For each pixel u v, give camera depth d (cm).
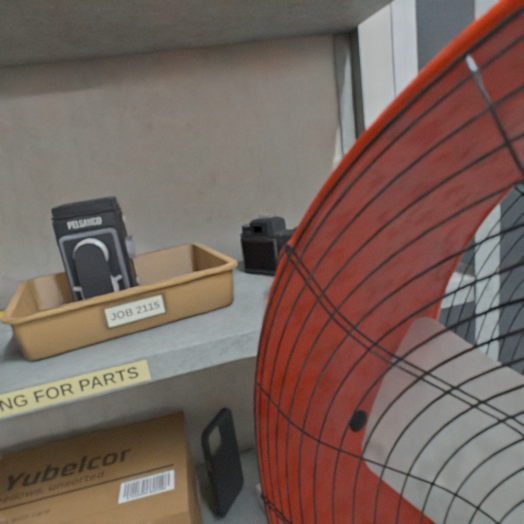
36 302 58.3
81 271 48.9
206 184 70.1
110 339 46.1
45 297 59.3
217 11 50.1
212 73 66.3
